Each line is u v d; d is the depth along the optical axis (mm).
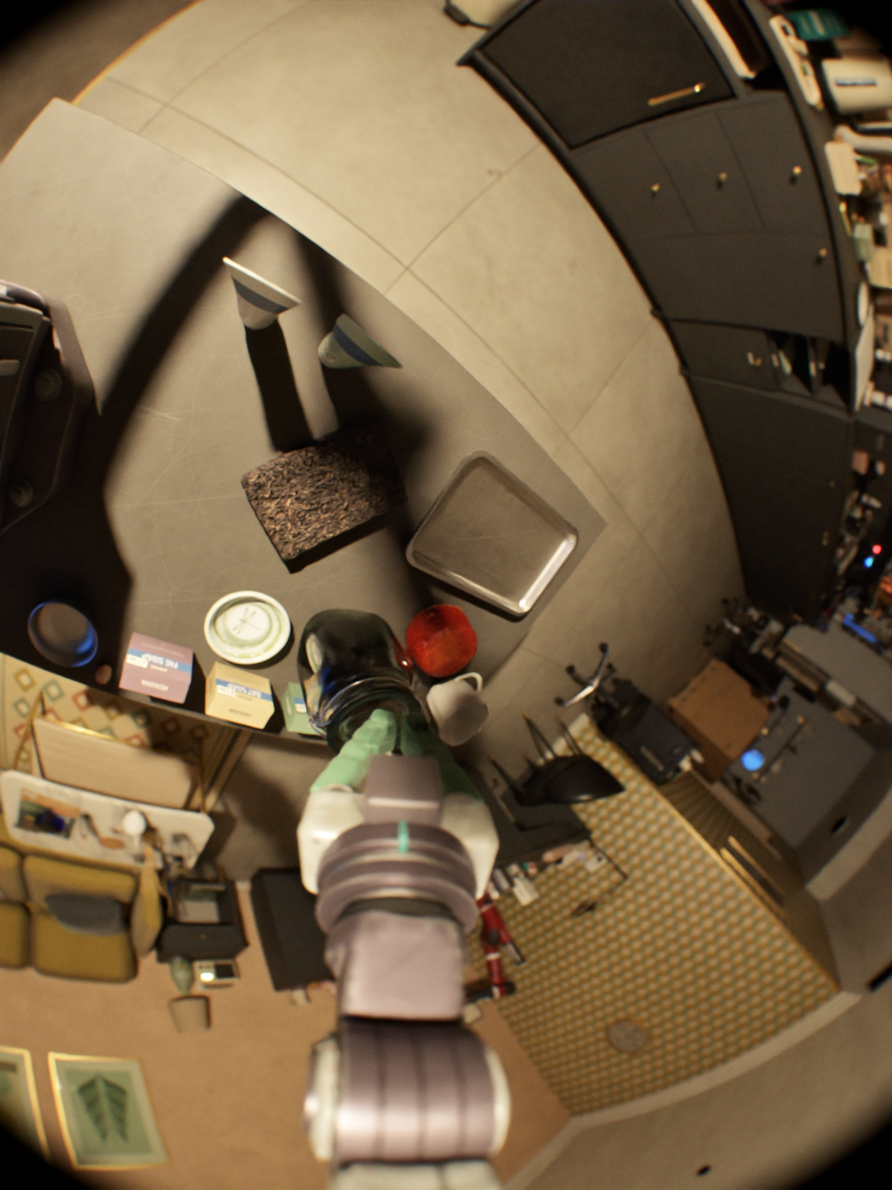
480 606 571
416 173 742
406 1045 56
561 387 1346
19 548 246
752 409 1349
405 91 556
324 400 338
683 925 1645
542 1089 1363
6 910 702
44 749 904
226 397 295
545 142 775
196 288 231
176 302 230
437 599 527
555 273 1085
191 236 203
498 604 554
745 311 920
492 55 451
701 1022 1163
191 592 367
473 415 415
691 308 1108
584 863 2318
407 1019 71
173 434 287
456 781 206
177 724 1304
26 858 820
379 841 126
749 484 1890
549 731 2750
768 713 3322
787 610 2896
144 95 288
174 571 347
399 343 339
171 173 159
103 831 878
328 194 699
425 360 359
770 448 1465
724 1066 844
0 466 165
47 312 151
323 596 446
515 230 949
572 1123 1045
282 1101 817
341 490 369
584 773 2005
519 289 1074
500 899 2599
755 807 4011
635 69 339
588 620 2208
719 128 382
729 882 1600
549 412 1382
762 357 1058
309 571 422
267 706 421
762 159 387
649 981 1559
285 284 265
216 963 1374
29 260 135
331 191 697
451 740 582
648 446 1723
